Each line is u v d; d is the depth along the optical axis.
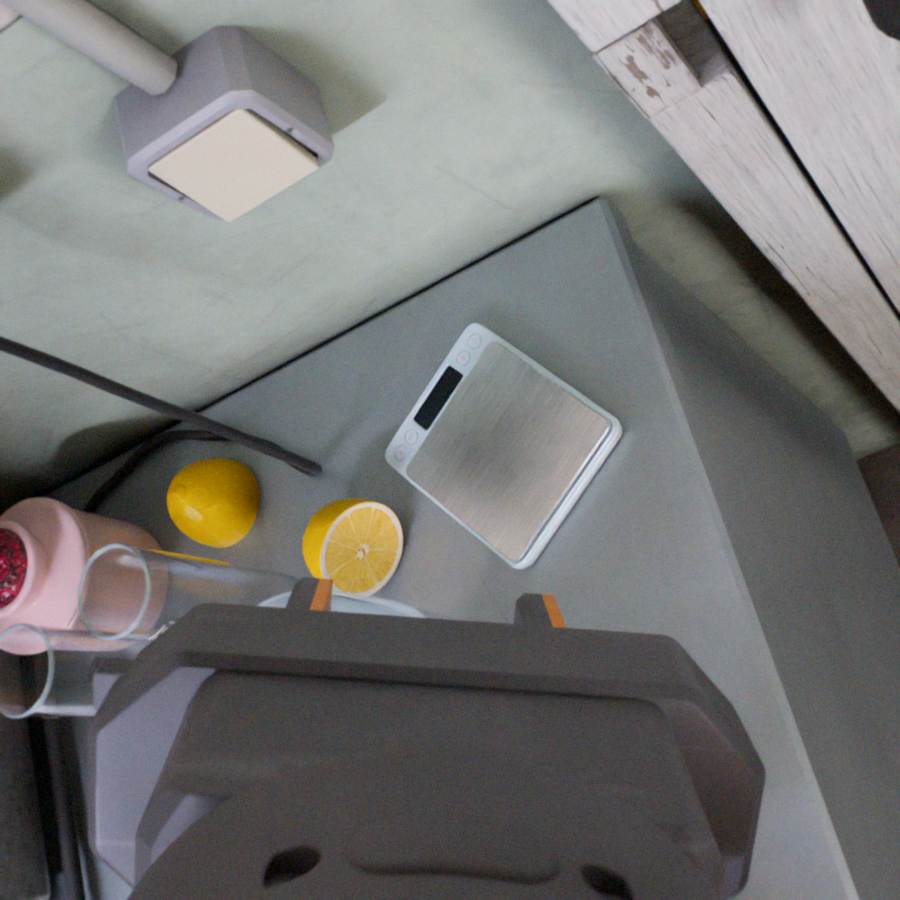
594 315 0.728
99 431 0.875
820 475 1.085
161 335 0.772
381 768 0.146
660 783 0.184
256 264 0.723
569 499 0.700
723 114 0.594
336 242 0.724
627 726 0.200
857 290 0.841
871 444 1.438
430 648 0.218
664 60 0.542
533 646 0.222
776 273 0.925
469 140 0.663
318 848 0.132
